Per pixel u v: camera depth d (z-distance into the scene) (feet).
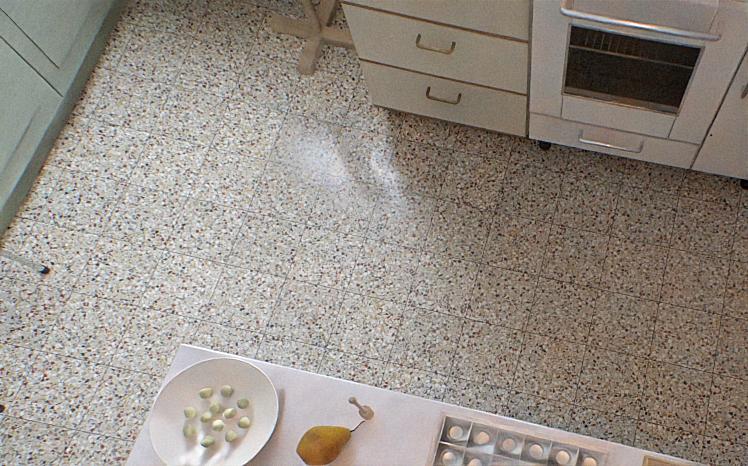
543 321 6.656
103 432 6.292
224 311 6.682
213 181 7.158
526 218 7.036
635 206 7.083
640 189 7.150
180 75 7.580
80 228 6.966
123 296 6.729
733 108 5.826
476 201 7.102
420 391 6.416
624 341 6.587
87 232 6.952
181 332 6.609
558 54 5.659
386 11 5.779
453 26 5.739
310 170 7.213
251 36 7.761
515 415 6.340
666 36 5.234
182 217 7.017
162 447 3.432
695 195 7.124
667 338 6.598
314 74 7.609
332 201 7.093
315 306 6.703
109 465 6.195
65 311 6.675
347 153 7.285
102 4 7.384
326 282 6.789
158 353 6.539
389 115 7.445
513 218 7.036
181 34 7.753
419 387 6.429
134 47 7.686
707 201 7.101
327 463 3.352
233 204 7.072
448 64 6.195
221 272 6.819
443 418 3.495
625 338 6.598
